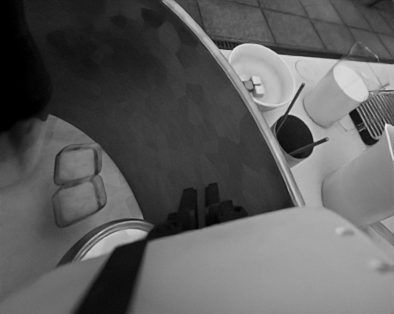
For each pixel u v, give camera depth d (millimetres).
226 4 1856
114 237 163
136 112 241
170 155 228
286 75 473
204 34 198
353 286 56
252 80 458
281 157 165
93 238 156
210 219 127
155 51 215
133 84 233
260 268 63
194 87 205
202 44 194
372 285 56
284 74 476
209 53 193
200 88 202
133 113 243
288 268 62
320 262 64
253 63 482
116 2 209
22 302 65
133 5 207
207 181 202
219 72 191
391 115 611
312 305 50
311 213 96
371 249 71
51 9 213
